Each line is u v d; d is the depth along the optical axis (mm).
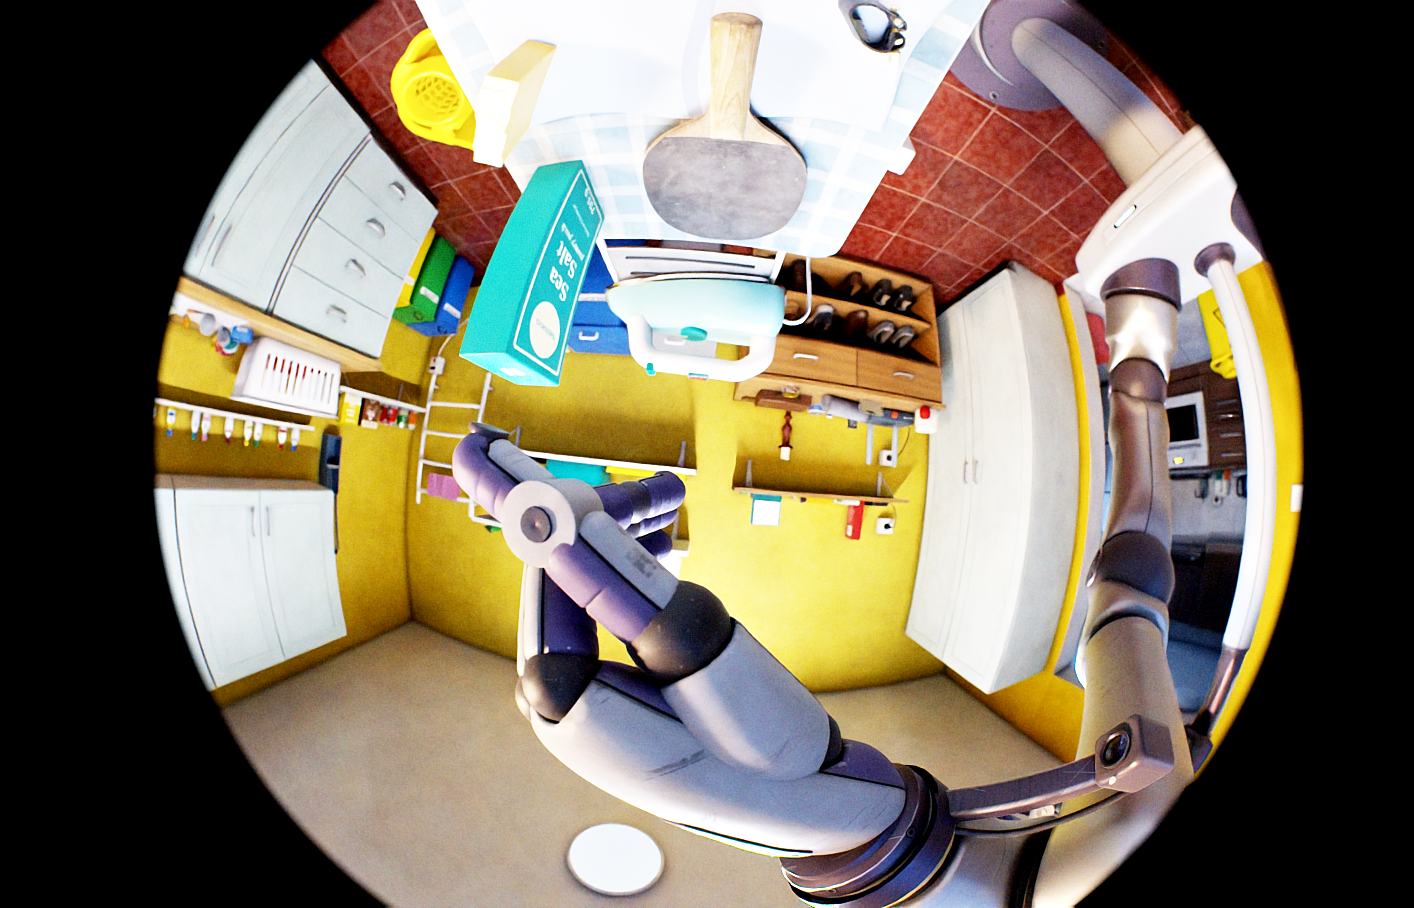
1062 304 1067
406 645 1166
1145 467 167
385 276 742
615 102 155
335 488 911
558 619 62
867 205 1057
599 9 69
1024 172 594
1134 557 127
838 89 135
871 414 1471
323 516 705
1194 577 714
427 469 1547
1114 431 247
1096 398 988
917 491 1742
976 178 728
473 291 1652
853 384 1309
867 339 1617
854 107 148
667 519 138
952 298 1557
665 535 147
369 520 1184
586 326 1308
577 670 55
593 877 346
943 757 898
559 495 60
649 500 114
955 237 1081
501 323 197
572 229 244
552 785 713
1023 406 1042
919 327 1447
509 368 231
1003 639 934
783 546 1666
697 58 120
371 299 709
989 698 1197
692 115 173
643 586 61
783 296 430
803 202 269
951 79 394
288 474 626
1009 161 585
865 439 1742
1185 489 1058
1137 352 229
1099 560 163
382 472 1304
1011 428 1112
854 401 1448
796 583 1655
